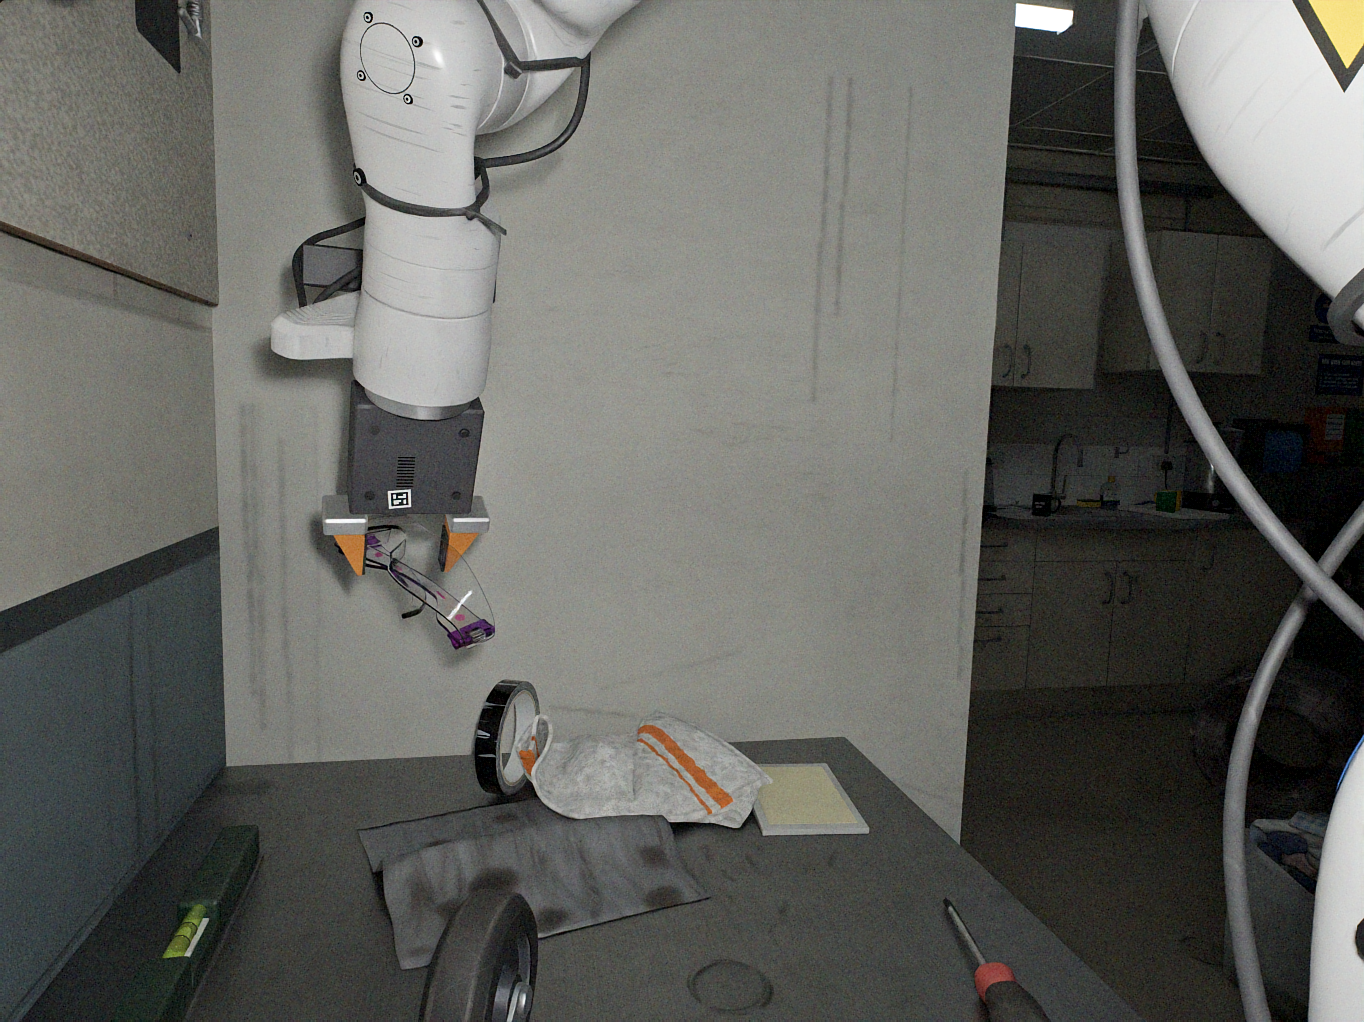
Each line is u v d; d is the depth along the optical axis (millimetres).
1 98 466
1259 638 3956
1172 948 2144
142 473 712
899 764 1094
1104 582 3760
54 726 573
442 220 421
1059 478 4282
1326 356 4508
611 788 847
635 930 633
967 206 1026
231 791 843
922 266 1024
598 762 865
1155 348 216
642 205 952
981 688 3701
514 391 947
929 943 628
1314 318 4473
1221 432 4055
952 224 1025
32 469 545
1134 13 209
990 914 667
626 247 953
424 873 678
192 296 759
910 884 708
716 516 1009
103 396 642
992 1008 529
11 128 475
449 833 767
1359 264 188
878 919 656
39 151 504
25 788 539
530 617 980
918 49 993
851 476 1037
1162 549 3799
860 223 1003
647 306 965
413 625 955
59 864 581
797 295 998
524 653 983
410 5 362
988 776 3169
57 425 576
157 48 674
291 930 622
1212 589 3875
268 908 648
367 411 489
